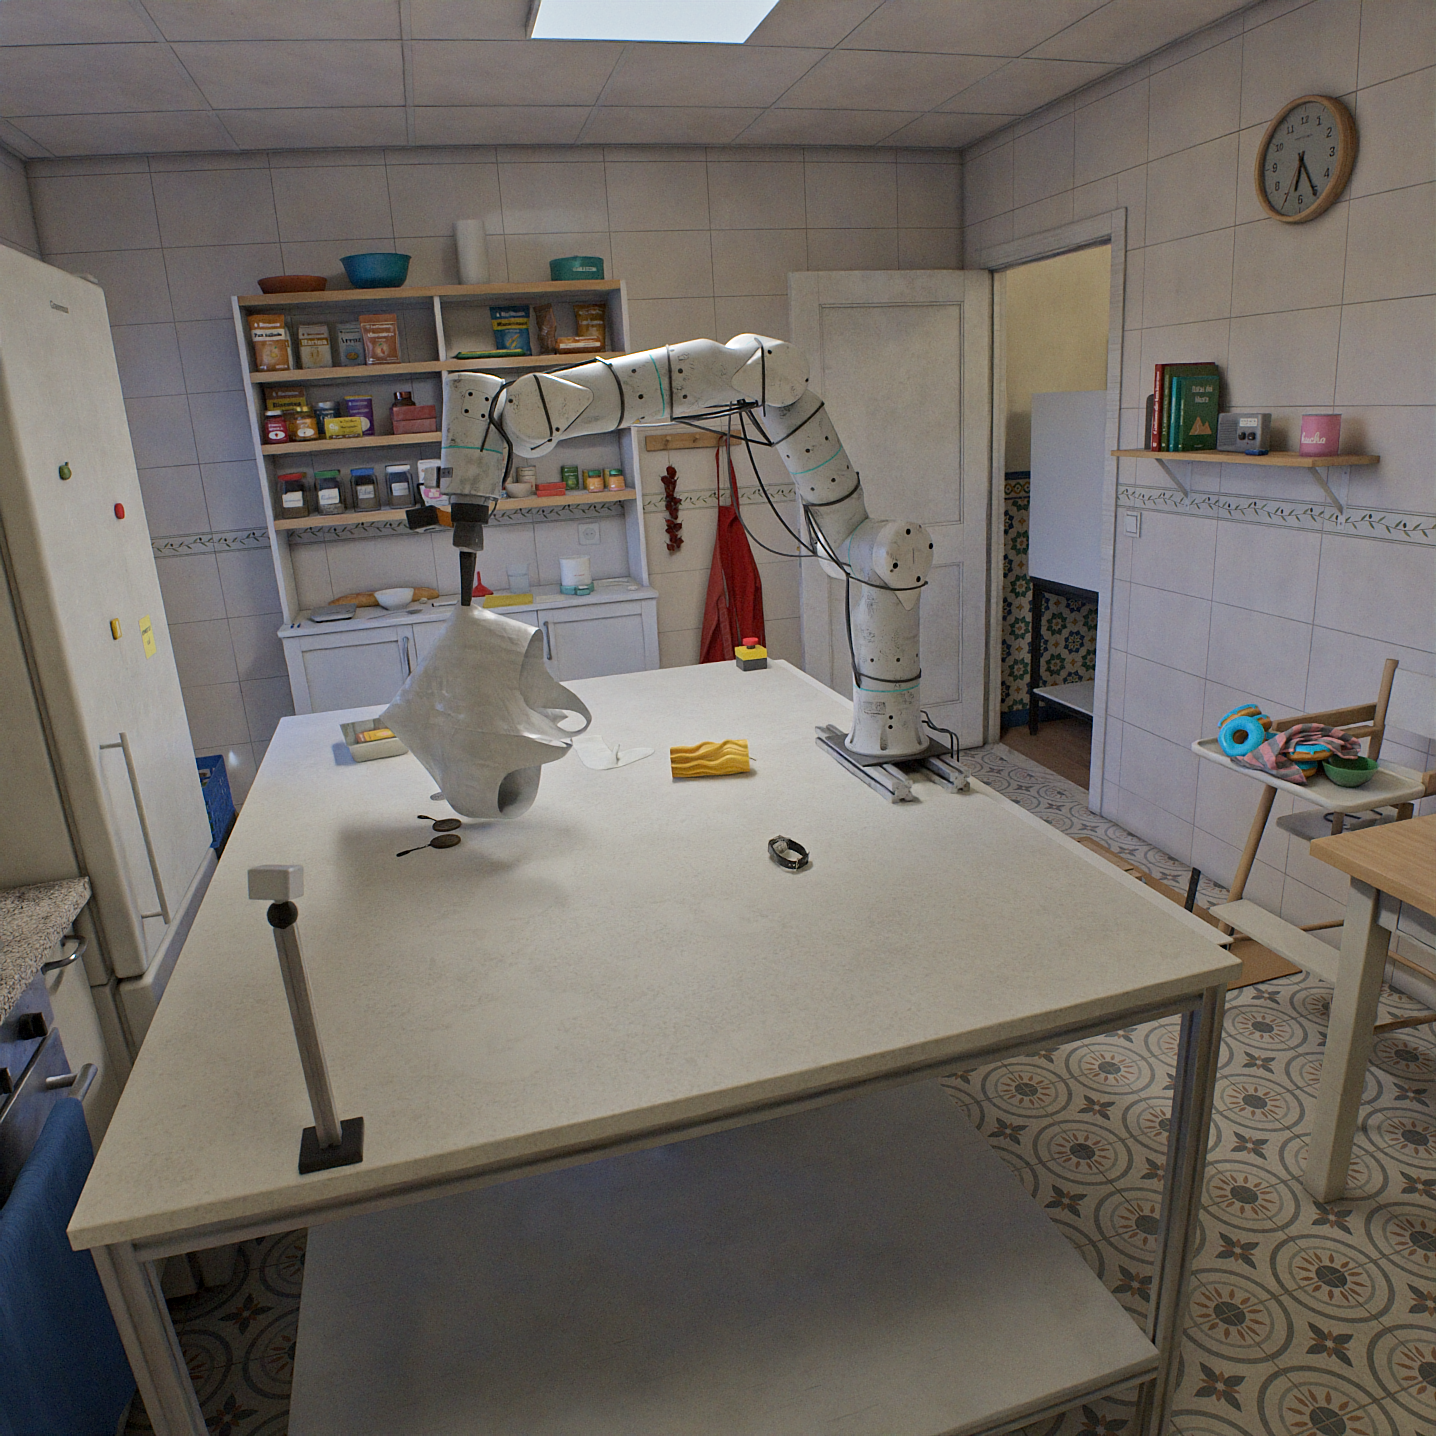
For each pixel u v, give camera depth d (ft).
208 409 12.015
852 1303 5.038
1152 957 4.115
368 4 7.676
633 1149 3.488
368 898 5.068
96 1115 5.173
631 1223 5.648
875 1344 4.798
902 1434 4.343
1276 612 9.421
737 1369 4.713
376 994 4.194
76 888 5.083
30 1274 3.700
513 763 5.235
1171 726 11.096
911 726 6.224
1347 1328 5.470
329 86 9.491
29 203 10.886
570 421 5.022
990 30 9.083
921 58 9.790
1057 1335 4.770
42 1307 3.740
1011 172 12.546
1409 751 8.204
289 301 11.079
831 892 4.853
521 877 5.209
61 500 5.108
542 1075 3.614
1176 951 4.146
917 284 13.138
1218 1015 4.128
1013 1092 7.679
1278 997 8.608
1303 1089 7.445
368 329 11.483
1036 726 15.633
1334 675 8.860
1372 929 5.788
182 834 6.520
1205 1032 4.132
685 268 13.041
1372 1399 5.046
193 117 10.021
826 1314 4.984
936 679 14.785
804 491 5.928
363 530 12.850
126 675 5.817
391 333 11.554
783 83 10.378
